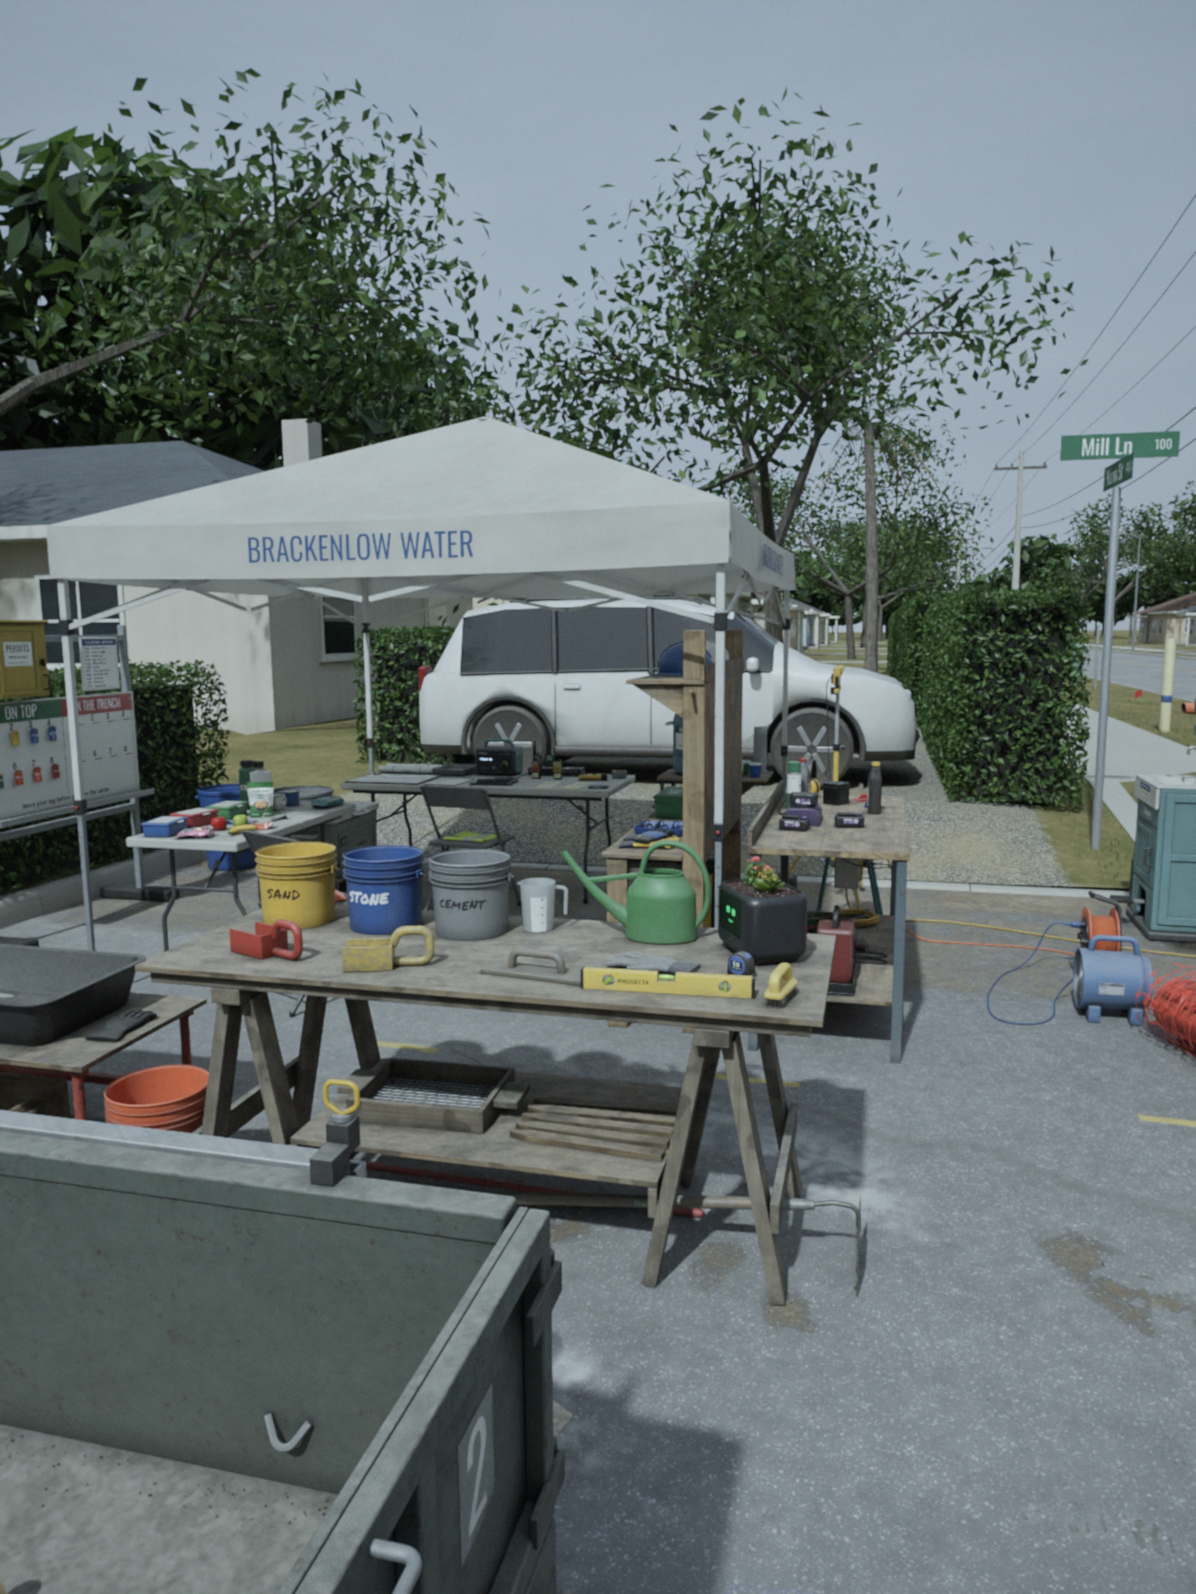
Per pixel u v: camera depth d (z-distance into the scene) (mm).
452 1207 1298
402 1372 1348
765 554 5190
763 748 7008
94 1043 3384
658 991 2784
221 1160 1418
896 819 4948
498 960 3025
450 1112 3117
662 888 3200
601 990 2809
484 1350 1093
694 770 4509
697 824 4539
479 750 7454
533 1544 1277
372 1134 3110
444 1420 993
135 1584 1271
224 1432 1432
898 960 4281
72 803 6473
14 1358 1505
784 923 2973
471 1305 1125
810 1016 2608
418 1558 836
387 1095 3333
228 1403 1423
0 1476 1436
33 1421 1513
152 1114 3156
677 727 6901
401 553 4455
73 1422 1495
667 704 4508
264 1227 1369
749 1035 4477
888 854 4222
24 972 3871
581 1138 3035
